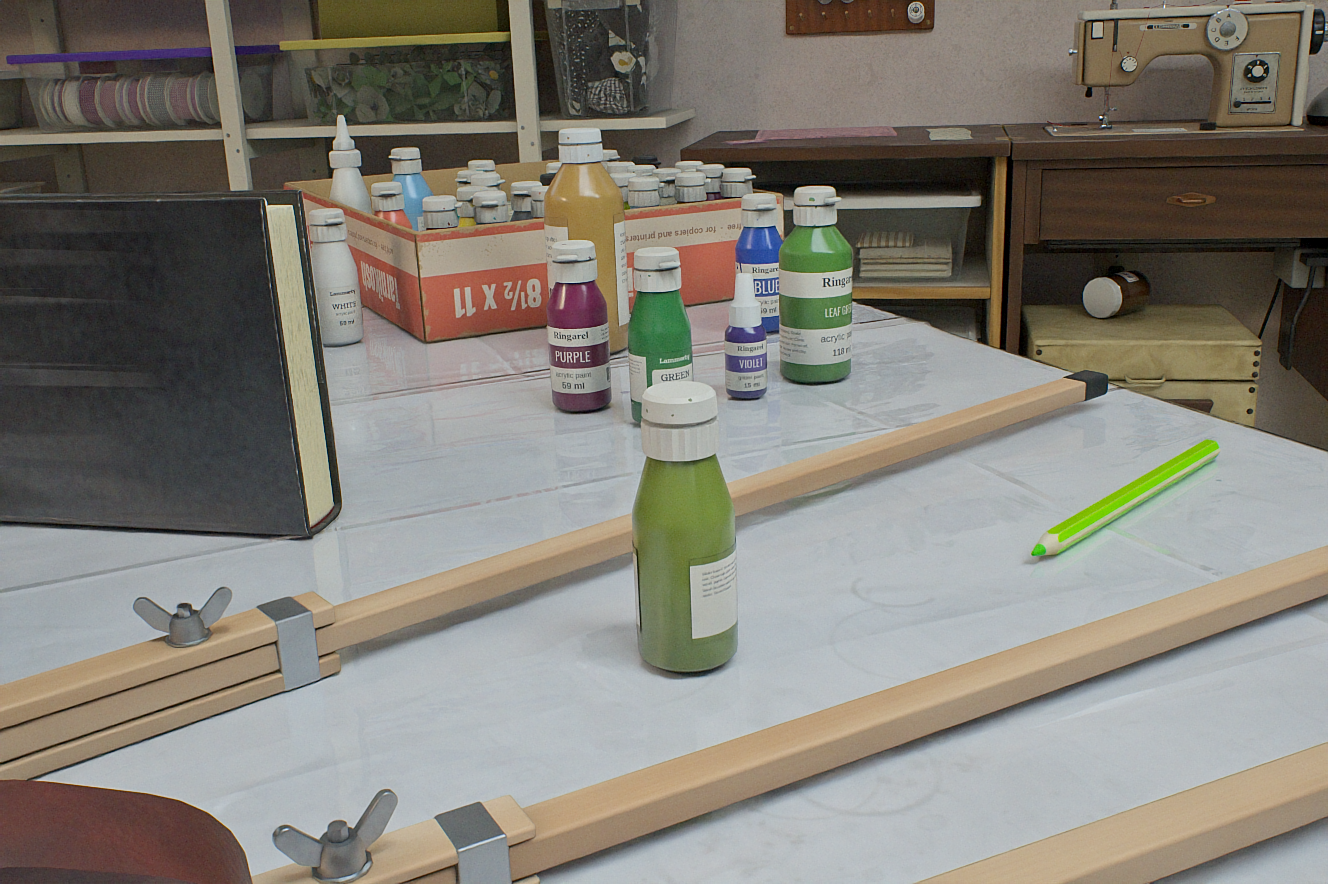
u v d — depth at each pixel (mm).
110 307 570
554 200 877
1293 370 2532
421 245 944
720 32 2559
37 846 189
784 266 799
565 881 346
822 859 350
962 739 406
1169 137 2087
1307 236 2111
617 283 895
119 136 2533
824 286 791
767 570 538
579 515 609
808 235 791
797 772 375
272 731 428
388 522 610
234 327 560
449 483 660
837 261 789
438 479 667
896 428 720
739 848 356
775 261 937
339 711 439
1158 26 2162
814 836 360
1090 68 2203
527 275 987
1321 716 411
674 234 1035
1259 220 2118
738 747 375
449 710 436
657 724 422
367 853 323
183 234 551
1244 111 2173
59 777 405
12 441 604
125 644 495
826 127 2572
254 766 407
